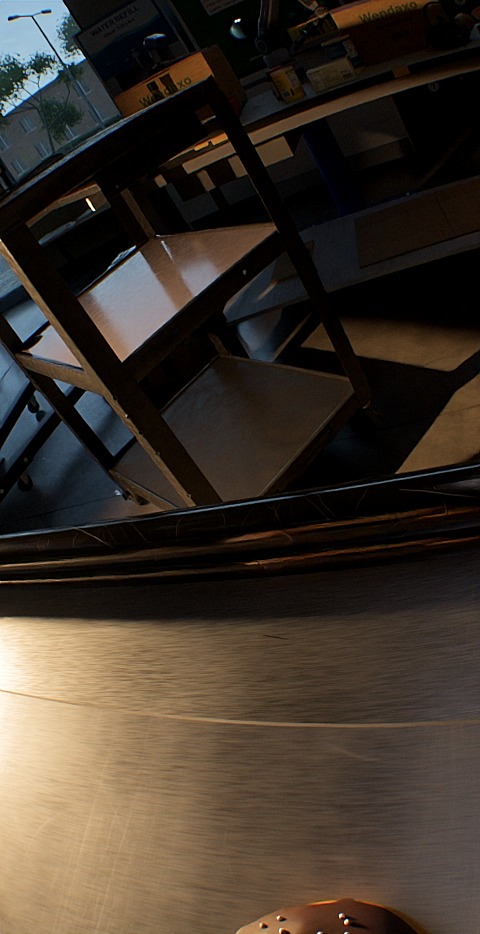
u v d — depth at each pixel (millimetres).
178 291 1276
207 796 247
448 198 2079
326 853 202
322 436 1491
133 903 214
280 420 1602
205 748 268
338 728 245
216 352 2037
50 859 249
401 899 173
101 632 381
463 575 285
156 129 1015
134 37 3118
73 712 322
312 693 279
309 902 188
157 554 355
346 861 196
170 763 269
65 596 426
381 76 1388
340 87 1439
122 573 392
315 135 2381
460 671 249
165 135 1081
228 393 1828
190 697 311
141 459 1796
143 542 356
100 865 237
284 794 232
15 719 337
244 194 3863
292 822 220
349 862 195
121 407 1124
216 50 1734
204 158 1709
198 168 1737
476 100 3127
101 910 216
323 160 2465
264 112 1609
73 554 387
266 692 292
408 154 3196
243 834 224
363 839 200
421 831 192
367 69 1542
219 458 1609
